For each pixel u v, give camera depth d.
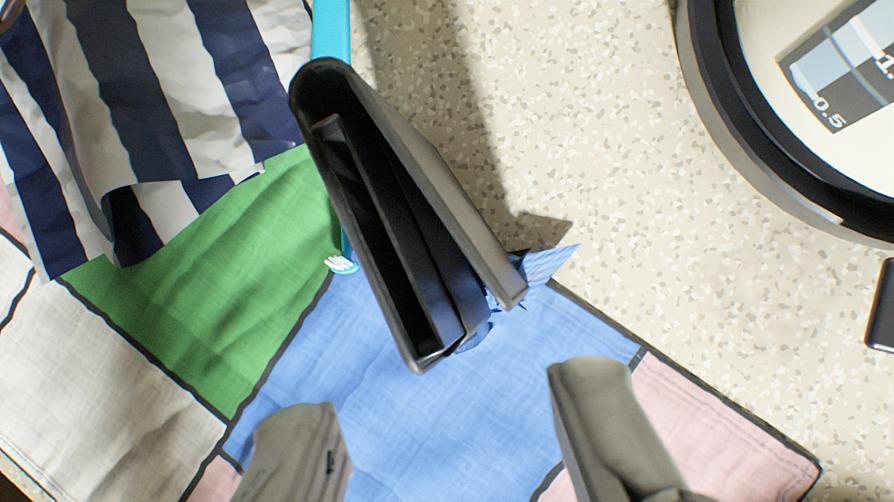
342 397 0.252
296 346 0.256
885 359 0.218
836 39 0.150
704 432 0.228
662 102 0.233
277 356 0.257
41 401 0.279
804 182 0.206
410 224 0.167
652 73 0.233
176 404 0.266
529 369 0.239
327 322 0.254
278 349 0.257
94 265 0.274
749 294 0.227
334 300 0.253
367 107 0.145
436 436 0.245
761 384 0.226
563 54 0.239
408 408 0.247
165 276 0.267
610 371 0.095
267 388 0.259
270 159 0.259
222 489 0.262
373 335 0.250
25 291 0.281
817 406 0.222
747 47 0.194
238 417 0.260
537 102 0.241
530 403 0.239
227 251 0.262
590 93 0.237
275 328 0.258
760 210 0.226
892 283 0.181
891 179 0.176
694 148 0.230
